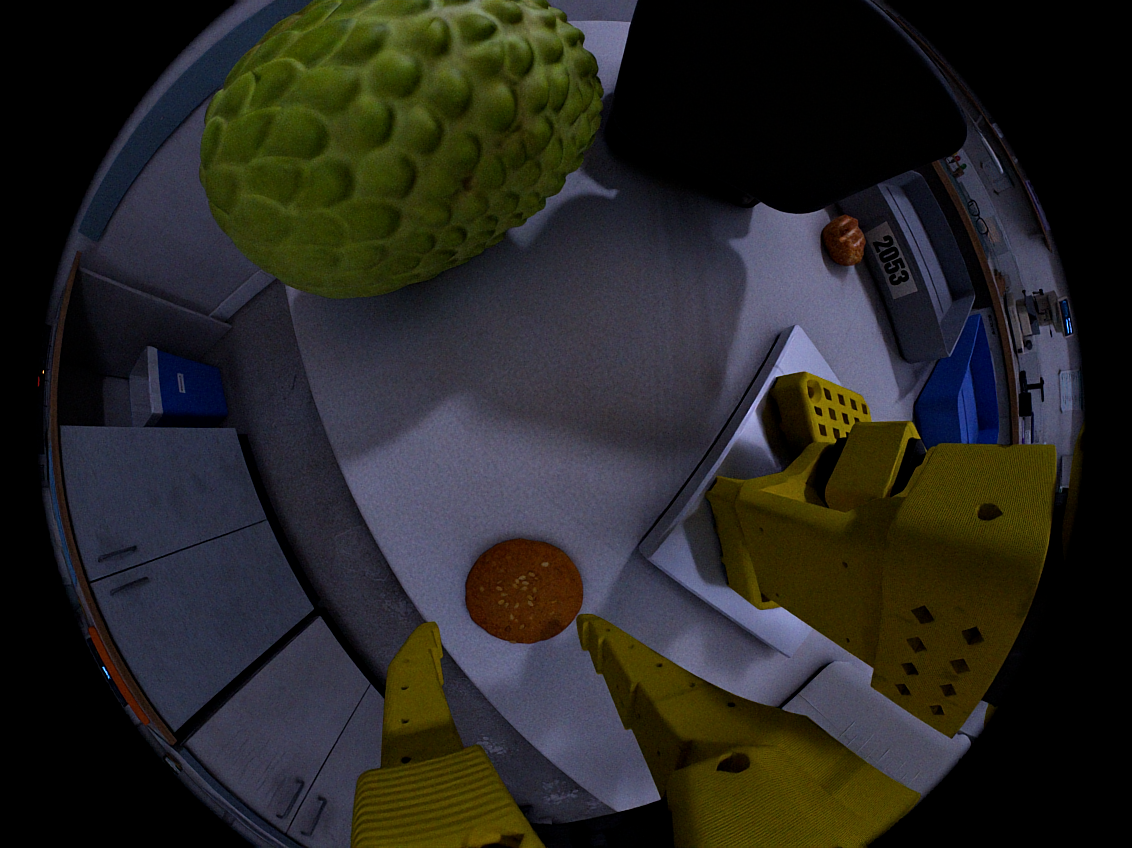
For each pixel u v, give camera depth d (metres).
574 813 0.939
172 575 0.328
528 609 0.102
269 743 0.290
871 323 0.137
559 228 0.115
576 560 0.110
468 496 0.107
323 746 0.430
